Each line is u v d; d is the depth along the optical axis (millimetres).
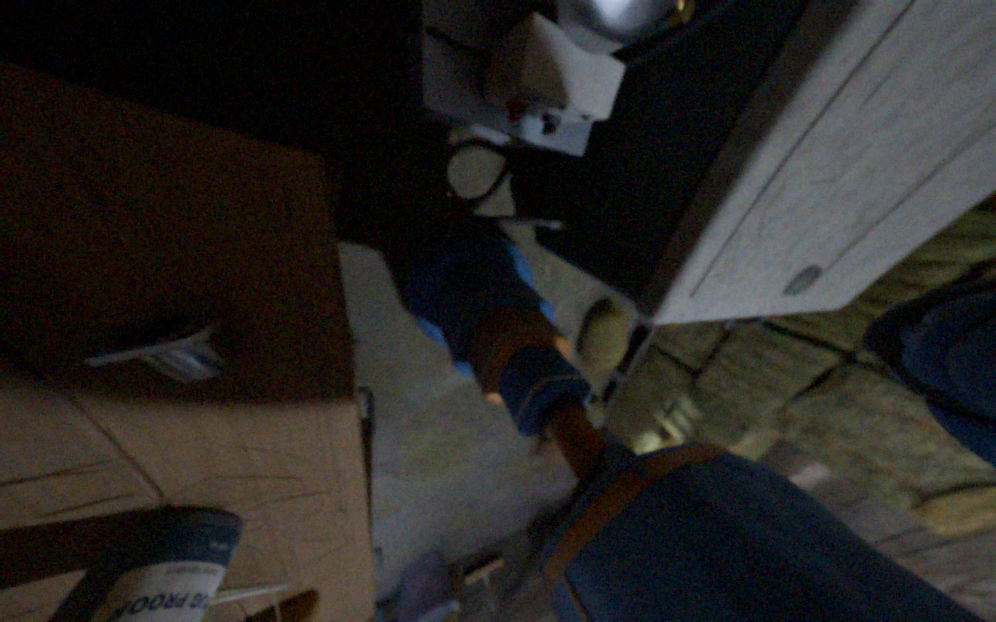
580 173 802
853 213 668
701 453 403
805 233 627
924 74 477
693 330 1682
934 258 1052
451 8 453
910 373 199
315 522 364
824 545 316
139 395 206
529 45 370
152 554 244
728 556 288
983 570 1646
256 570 365
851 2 386
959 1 422
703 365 1665
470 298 795
